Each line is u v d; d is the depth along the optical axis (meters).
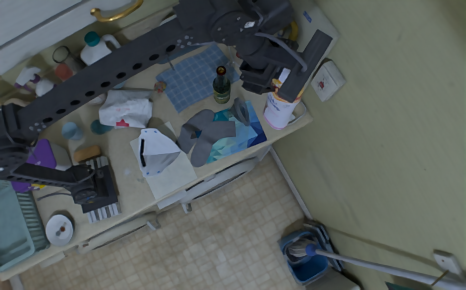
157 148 0.912
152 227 1.265
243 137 0.937
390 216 0.746
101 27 0.877
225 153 0.926
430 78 0.407
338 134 0.835
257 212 1.773
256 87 0.517
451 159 0.439
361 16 0.488
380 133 0.621
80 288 1.667
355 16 0.504
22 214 0.789
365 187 0.822
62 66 0.743
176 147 0.913
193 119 0.950
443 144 0.443
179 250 1.725
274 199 1.790
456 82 0.363
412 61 0.427
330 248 1.382
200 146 0.929
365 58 0.543
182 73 0.995
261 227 1.752
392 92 0.515
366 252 1.053
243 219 1.765
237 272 1.690
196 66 1.000
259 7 0.375
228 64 0.977
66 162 0.884
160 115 0.961
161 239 1.741
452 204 0.481
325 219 1.409
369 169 0.749
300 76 0.388
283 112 0.591
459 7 0.307
